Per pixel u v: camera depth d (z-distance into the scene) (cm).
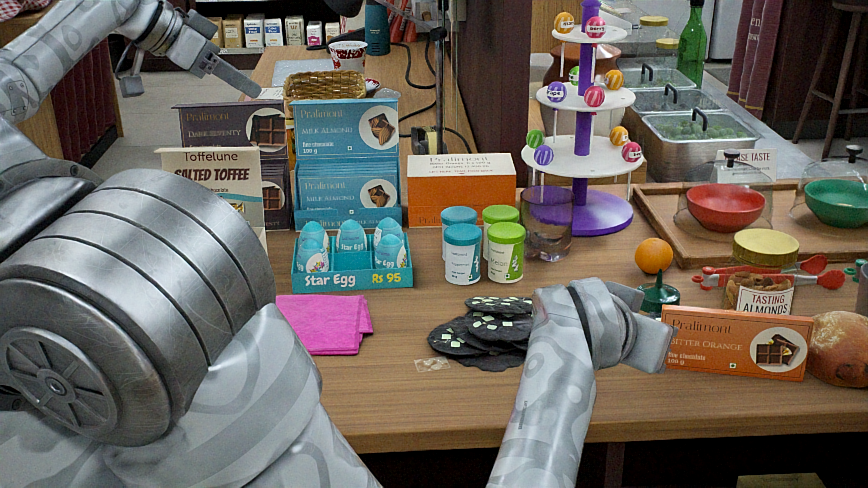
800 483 120.0
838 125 445.0
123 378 35.2
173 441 38.6
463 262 118.3
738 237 103.9
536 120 177.4
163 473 38.2
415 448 92.1
